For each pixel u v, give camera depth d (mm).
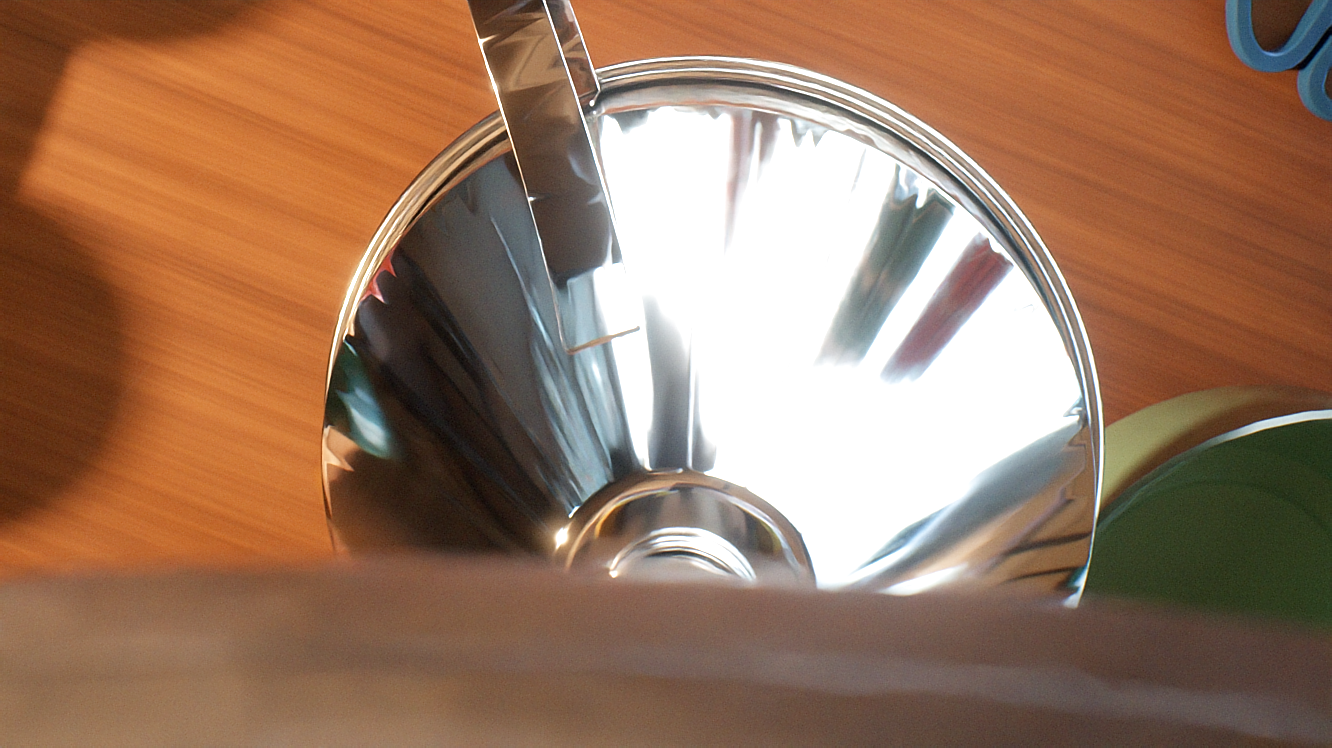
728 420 252
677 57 306
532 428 262
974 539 266
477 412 270
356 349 295
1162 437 390
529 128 282
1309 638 53
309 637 51
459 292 282
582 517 251
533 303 272
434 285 286
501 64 284
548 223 276
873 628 51
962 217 280
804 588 54
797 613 52
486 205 287
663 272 268
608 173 281
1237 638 52
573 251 273
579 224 274
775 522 246
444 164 313
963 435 266
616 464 251
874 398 260
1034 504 274
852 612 52
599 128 286
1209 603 445
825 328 263
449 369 277
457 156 313
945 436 264
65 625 52
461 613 52
